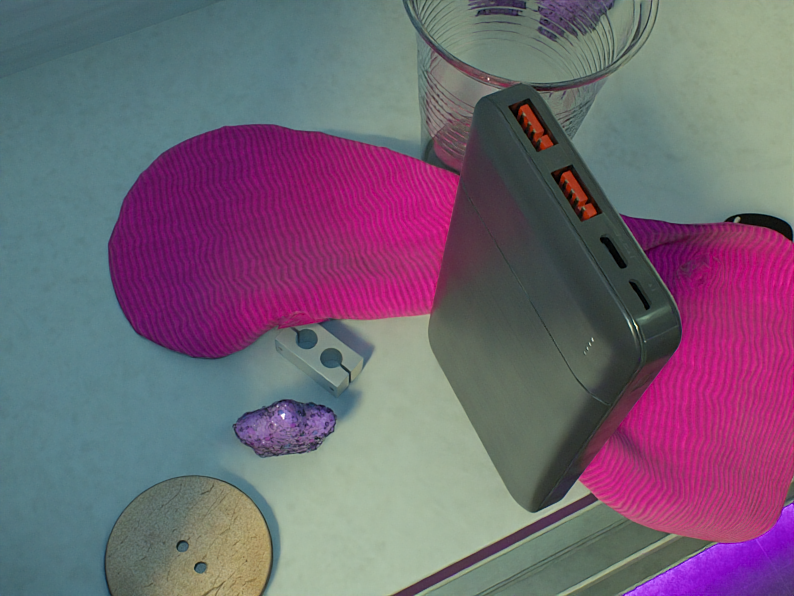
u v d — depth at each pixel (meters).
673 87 0.400
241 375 0.342
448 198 0.346
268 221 0.362
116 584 0.308
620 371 0.220
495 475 0.334
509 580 0.672
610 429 0.259
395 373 0.346
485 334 0.285
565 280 0.222
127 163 0.373
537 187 0.223
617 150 0.387
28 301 0.349
